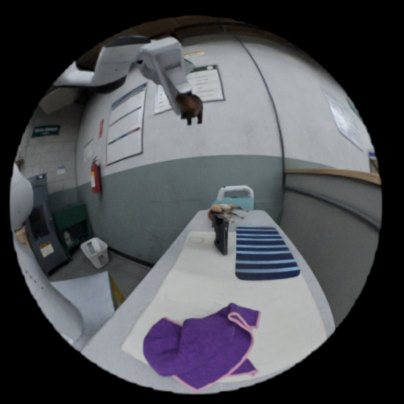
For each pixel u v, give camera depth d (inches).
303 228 17.09
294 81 12.73
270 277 6.34
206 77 23.05
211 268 8.78
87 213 60.67
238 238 12.67
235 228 15.69
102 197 49.12
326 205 10.16
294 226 21.09
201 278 7.78
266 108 22.15
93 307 5.38
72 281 7.07
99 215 54.30
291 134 22.12
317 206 12.73
